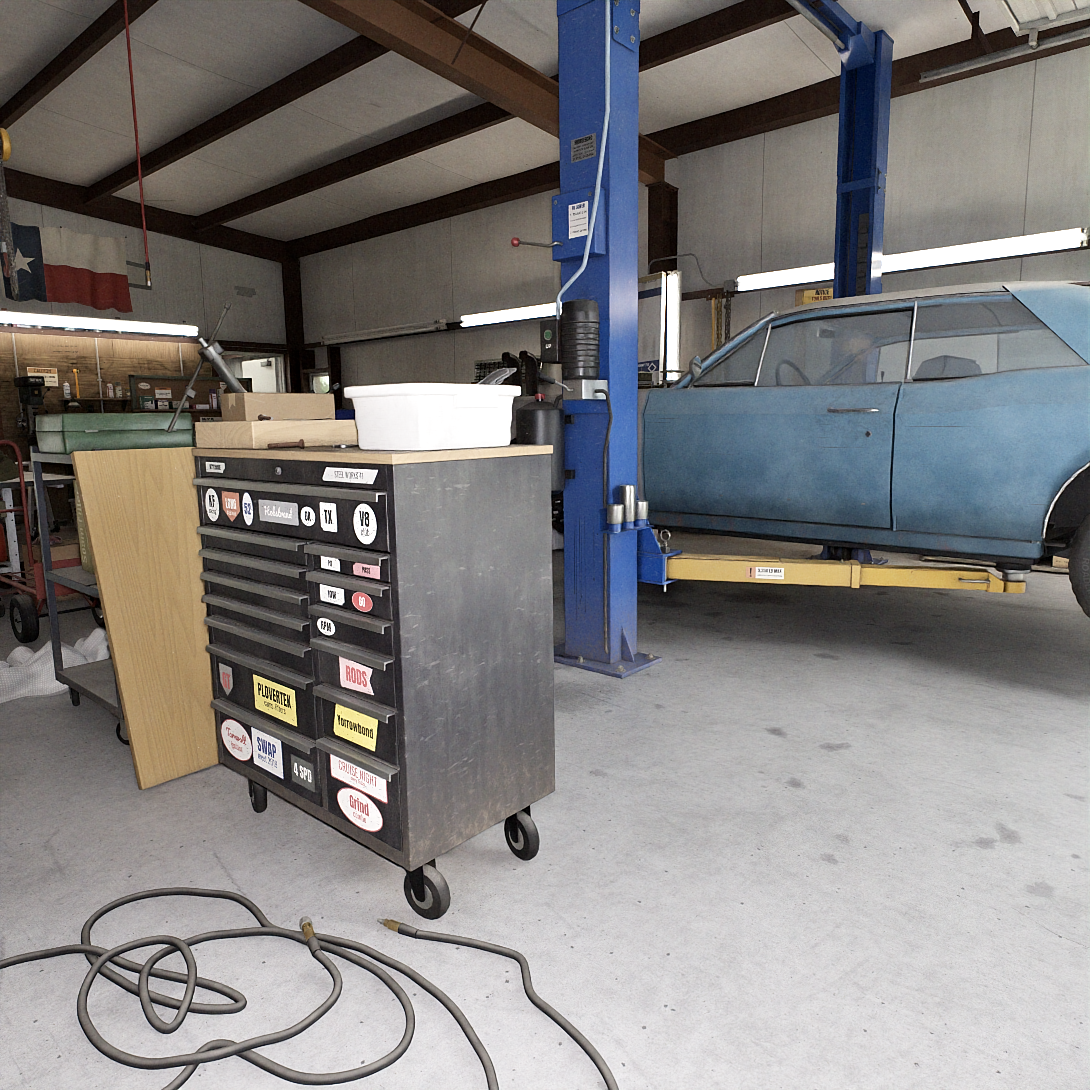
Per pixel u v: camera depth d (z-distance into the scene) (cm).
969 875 188.2
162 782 241.8
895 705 298.1
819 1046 138.1
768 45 556.4
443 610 164.9
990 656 355.6
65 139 770.4
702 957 161.3
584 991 152.3
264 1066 134.2
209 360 285.3
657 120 680.2
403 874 192.5
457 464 164.3
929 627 405.0
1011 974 155.0
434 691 165.0
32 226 880.3
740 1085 130.4
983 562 559.2
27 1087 132.3
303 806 191.5
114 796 235.3
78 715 301.6
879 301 334.8
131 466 253.1
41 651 335.9
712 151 694.7
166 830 215.2
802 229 650.0
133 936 170.8
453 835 173.0
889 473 324.2
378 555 157.6
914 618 423.1
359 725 170.4
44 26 569.4
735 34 511.8
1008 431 294.1
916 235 593.8
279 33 563.4
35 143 784.5
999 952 161.3
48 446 280.4
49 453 285.9
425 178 839.5
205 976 158.1
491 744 179.7
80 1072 135.2
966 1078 131.0
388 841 168.5
